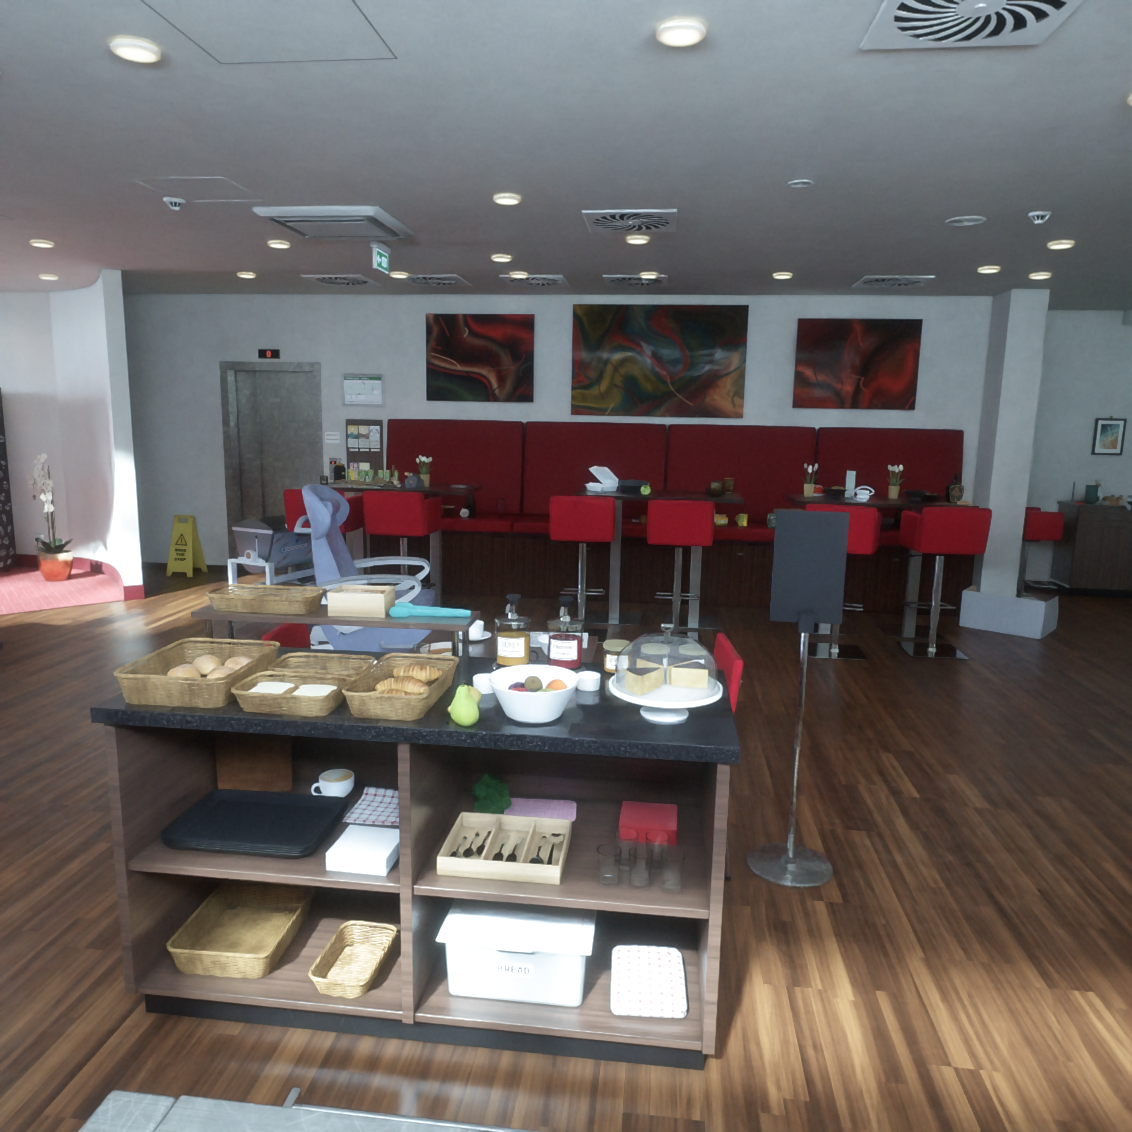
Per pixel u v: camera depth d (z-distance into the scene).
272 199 4.545
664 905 2.059
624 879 2.172
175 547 8.444
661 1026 2.155
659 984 2.249
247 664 2.222
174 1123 0.422
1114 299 7.520
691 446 7.840
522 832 2.391
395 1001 2.229
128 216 5.010
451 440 8.095
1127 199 4.224
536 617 7.007
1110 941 2.735
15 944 2.614
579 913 2.328
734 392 7.781
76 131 3.489
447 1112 2.015
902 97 2.959
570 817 2.500
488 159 3.764
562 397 8.026
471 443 8.074
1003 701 5.096
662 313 7.739
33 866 3.060
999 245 5.358
